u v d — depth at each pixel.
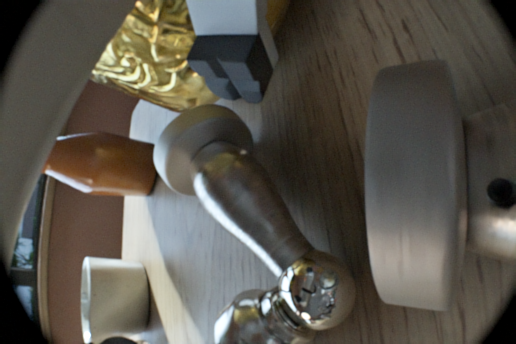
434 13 0.072
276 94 0.128
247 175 0.093
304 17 0.120
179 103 0.127
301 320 0.069
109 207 0.753
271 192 0.093
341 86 0.098
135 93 0.122
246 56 0.054
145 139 0.316
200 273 0.160
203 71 0.063
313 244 0.097
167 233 0.213
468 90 0.064
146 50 0.092
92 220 0.707
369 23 0.091
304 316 0.068
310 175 0.103
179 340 0.172
